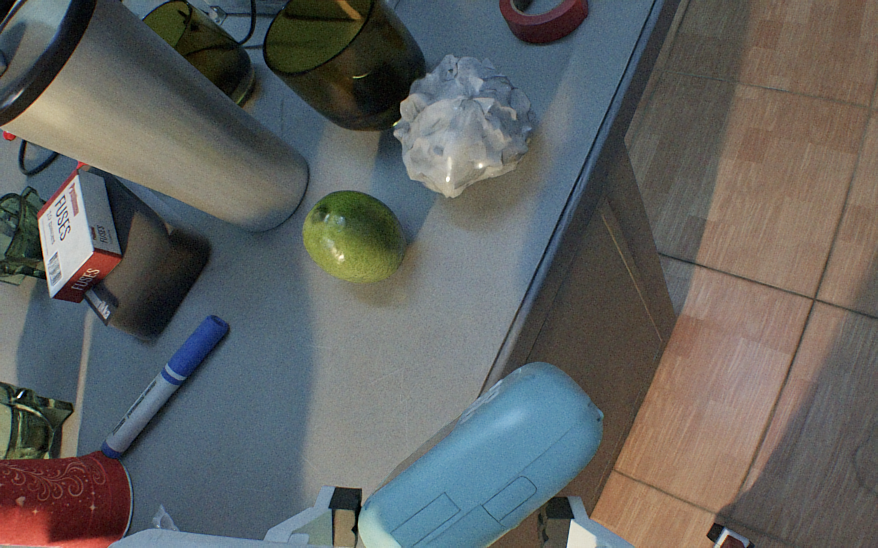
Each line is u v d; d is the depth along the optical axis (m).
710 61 1.101
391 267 0.320
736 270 0.964
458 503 0.179
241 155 0.338
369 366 0.331
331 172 0.391
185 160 0.309
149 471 0.377
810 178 0.956
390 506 0.184
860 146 0.933
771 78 1.038
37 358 0.475
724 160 1.031
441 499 0.180
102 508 0.357
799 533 0.799
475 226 0.332
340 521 0.195
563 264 0.323
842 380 0.842
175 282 0.399
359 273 0.309
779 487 0.833
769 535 0.816
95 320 0.453
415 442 0.305
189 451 0.368
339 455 0.321
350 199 0.302
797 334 0.892
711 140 1.053
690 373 0.945
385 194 0.366
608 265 0.470
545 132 0.332
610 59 0.330
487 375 0.301
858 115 0.949
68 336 0.463
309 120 0.417
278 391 0.352
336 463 0.320
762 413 0.878
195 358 0.375
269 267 0.387
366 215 0.300
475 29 0.380
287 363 0.356
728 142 1.038
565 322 0.423
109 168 0.294
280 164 0.369
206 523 0.344
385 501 0.186
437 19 0.398
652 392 0.961
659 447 0.928
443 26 0.393
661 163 1.080
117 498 0.367
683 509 0.882
